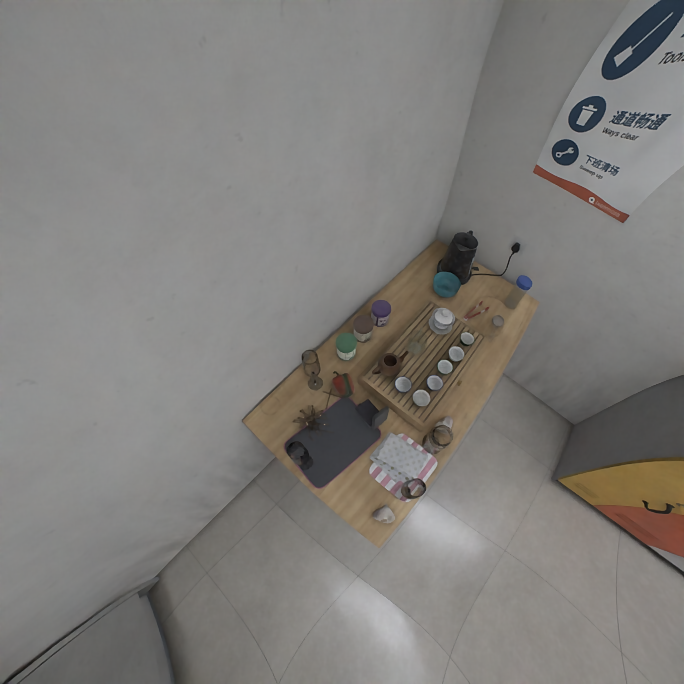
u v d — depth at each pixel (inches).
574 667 43.63
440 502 59.85
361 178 31.33
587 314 49.32
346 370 46.18
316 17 15.19
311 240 31.33
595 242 40.31
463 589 48.88
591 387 58.20
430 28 22.89
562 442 66.64
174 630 43.64
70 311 14.20
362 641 43.72
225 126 16.04
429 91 29.60
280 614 45.57
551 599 47.57
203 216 19.31
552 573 49.89
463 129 42.66
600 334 49.40
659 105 27.11
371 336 49.68
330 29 16.32
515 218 48.70
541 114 33.82
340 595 48.34
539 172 39.93
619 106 28.46
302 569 51.09
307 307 38.94
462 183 51.42
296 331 40.28
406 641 43.88
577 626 45.91
